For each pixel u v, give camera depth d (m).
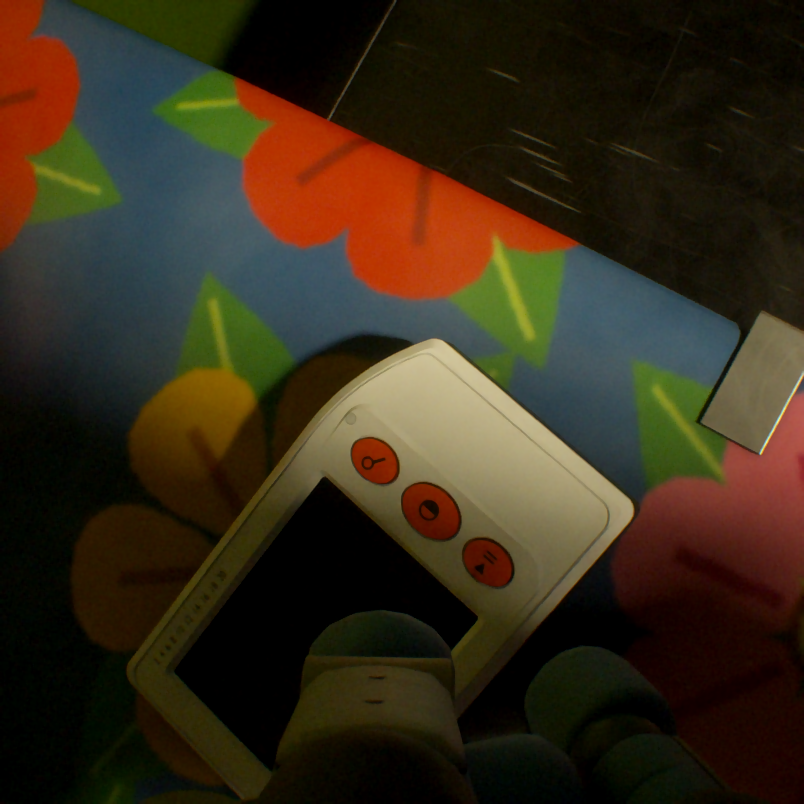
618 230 0.606
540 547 0.266
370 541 0.280
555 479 0.268
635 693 0.206
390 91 0.651
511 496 0.269
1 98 0.360
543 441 0.271
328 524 0.284
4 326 0.345
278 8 1.103
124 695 0.316
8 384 0.341
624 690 0.206
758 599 0.282
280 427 0.318
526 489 0.269
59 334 0.340
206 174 0.338
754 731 0.277
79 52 0.356
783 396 0.288
